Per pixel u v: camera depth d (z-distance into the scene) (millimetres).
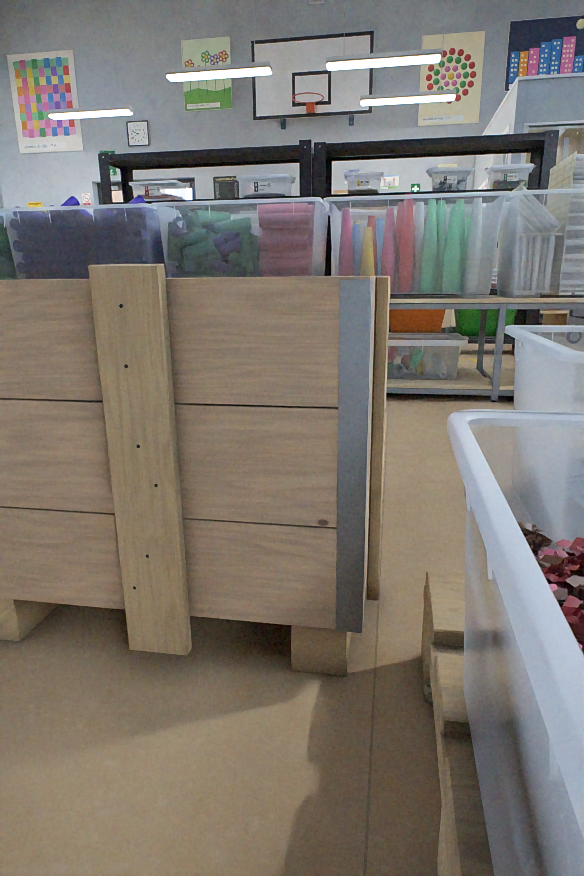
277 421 699
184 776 640
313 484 714
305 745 681
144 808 601
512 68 8307
